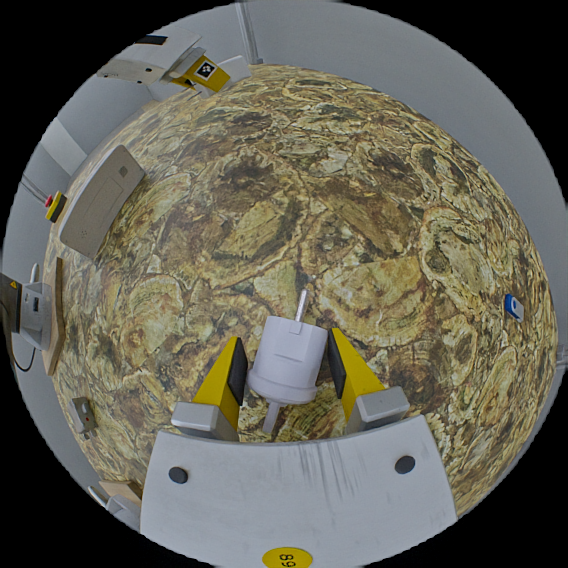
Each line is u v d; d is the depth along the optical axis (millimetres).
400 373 118
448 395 107
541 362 77
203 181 172
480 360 109
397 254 139
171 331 136
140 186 187
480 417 91
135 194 184
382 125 186
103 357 134
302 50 260
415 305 129
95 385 125
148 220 167
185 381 126
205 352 131
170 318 139
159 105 307
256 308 137
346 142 175
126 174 163
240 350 101
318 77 254
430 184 156
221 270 146
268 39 246
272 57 340
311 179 162
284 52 295
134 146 233
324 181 160
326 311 133
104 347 136
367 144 174
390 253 140
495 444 68
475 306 122
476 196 151
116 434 110
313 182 161
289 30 179
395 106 208
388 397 57
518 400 78
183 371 128
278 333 97
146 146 221
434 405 107
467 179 159
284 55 310
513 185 148
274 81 252
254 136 187
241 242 150
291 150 175
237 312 137
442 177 159
